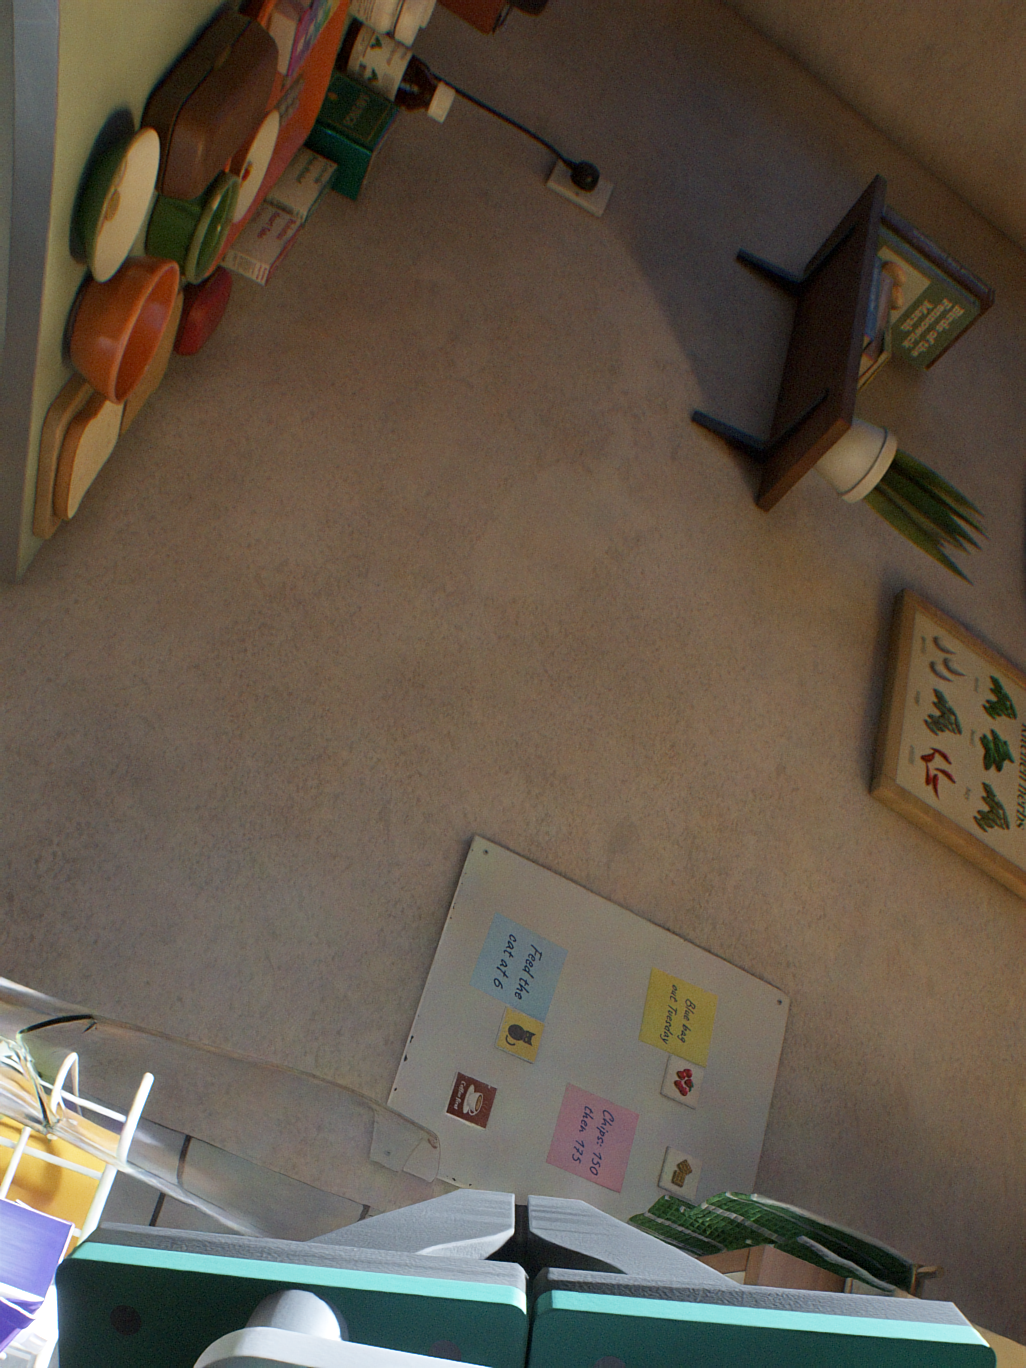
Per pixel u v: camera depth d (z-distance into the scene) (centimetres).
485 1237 14.9
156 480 95.9
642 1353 10.0
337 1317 9.9
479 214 118.0
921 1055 118.9
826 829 119.1
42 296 60.3
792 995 113.1
